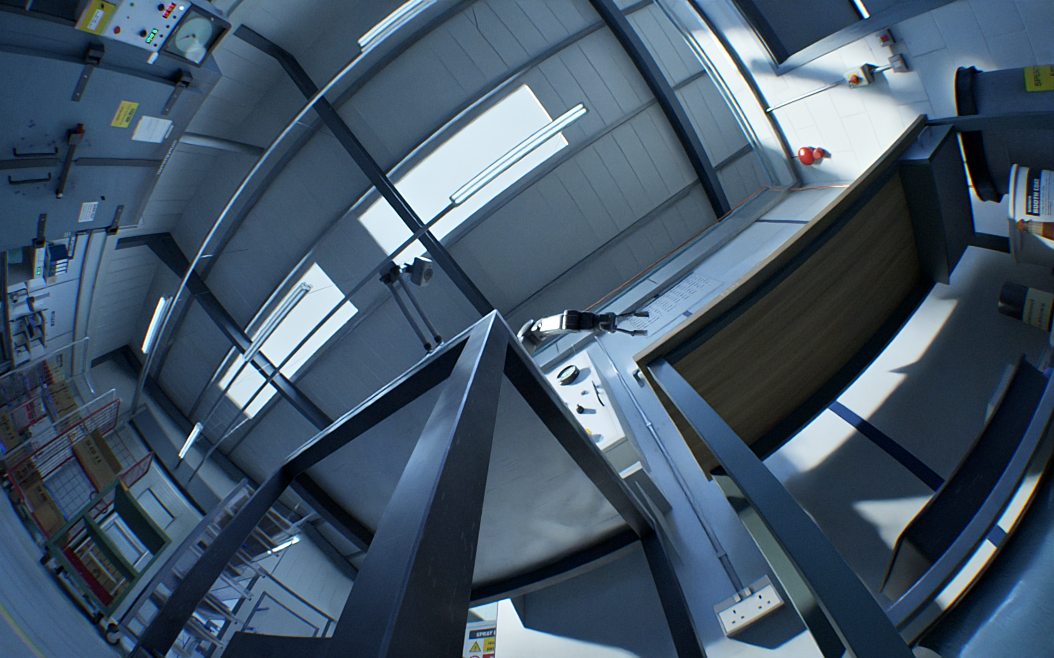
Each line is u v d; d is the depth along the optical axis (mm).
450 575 112
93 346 3048
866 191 556
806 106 1497
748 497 304
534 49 3547
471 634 1251
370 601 89
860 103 1093
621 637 593
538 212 4408
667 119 4026
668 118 3888
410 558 103
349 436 486
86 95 503
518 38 3460
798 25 1733
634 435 1256
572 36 3395
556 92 3798
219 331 4522
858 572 357
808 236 599
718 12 1538
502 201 4174
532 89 3763
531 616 789
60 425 1050
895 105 877
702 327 656
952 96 513
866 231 591
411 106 3692
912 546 151
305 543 6119
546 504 571
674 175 4349
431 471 158
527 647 690
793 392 709
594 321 854
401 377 495
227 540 325
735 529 671
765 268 620
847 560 398
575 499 569
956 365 440
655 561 497
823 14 1651
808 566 190
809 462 662
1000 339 326
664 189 4420
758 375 691
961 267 553
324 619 2898
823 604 151
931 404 458
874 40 742
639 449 1107
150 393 4398
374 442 531
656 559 499
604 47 3585
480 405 244
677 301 1948
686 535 754
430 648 78
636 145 4151
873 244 599
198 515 3926
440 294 4721
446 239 4427
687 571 658
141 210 1596
